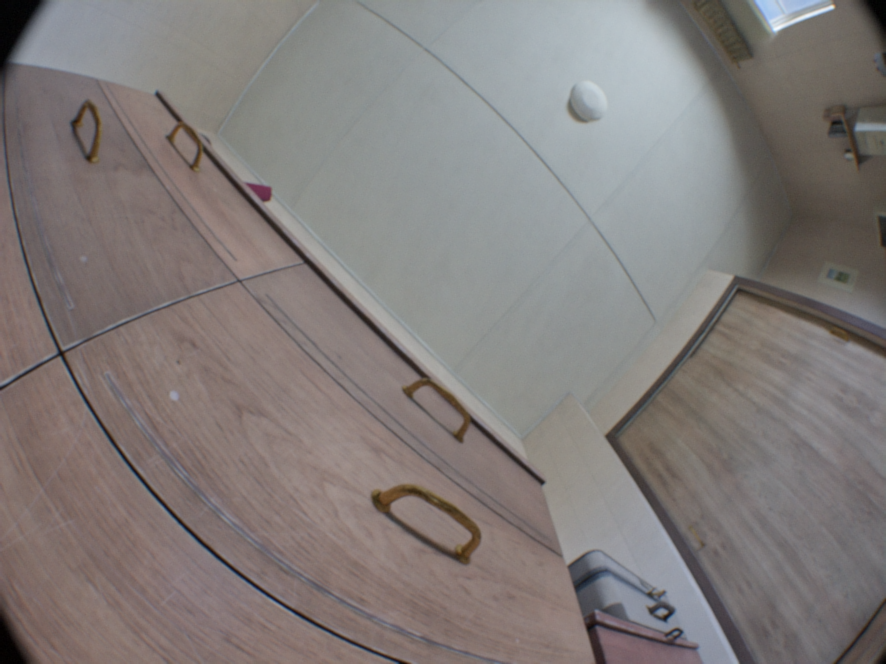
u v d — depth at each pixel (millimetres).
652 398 1950
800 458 777
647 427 1846
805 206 1597
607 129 1808
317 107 1745
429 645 178
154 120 310
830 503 516
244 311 287
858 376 598
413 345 2112
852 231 1038
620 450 1904
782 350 1168
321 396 308
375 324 533
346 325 466
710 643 540
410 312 2205
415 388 466
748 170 1796
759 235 1977
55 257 92
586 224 2021
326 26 1529
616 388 2347
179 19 680
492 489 455
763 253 2028
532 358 2316
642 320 2236
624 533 1223
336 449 273
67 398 79
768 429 1032
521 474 592
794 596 454
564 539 1495
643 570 1005
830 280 1244
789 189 1708
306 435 254
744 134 1689
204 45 987
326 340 391
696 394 1627
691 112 1698
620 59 1615
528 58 1662
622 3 1426
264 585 132
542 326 2244
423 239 2058
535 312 2214
